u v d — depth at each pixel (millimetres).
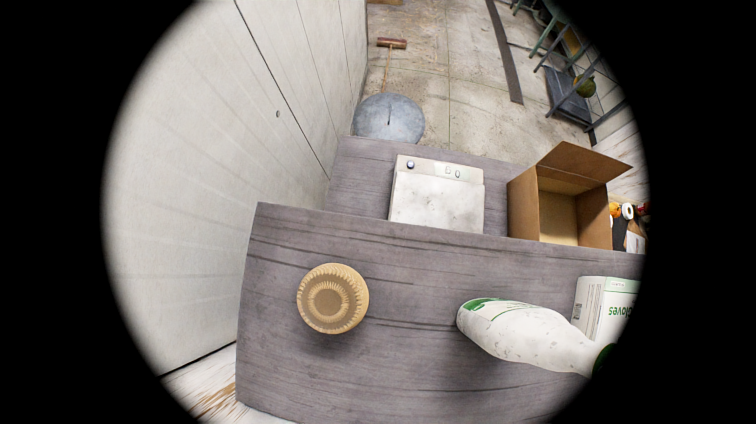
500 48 2146
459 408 258
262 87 495
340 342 286
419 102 1934
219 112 370
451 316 293
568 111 1753
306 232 320
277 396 264
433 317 293
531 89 2006
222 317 448
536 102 1966
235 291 508
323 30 764
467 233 318
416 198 735
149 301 241
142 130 209
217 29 284
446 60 2067
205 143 352
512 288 298
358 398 266
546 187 790
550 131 1887
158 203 263
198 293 368
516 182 760
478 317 227
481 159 862
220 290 445
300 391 268
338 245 316
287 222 324
